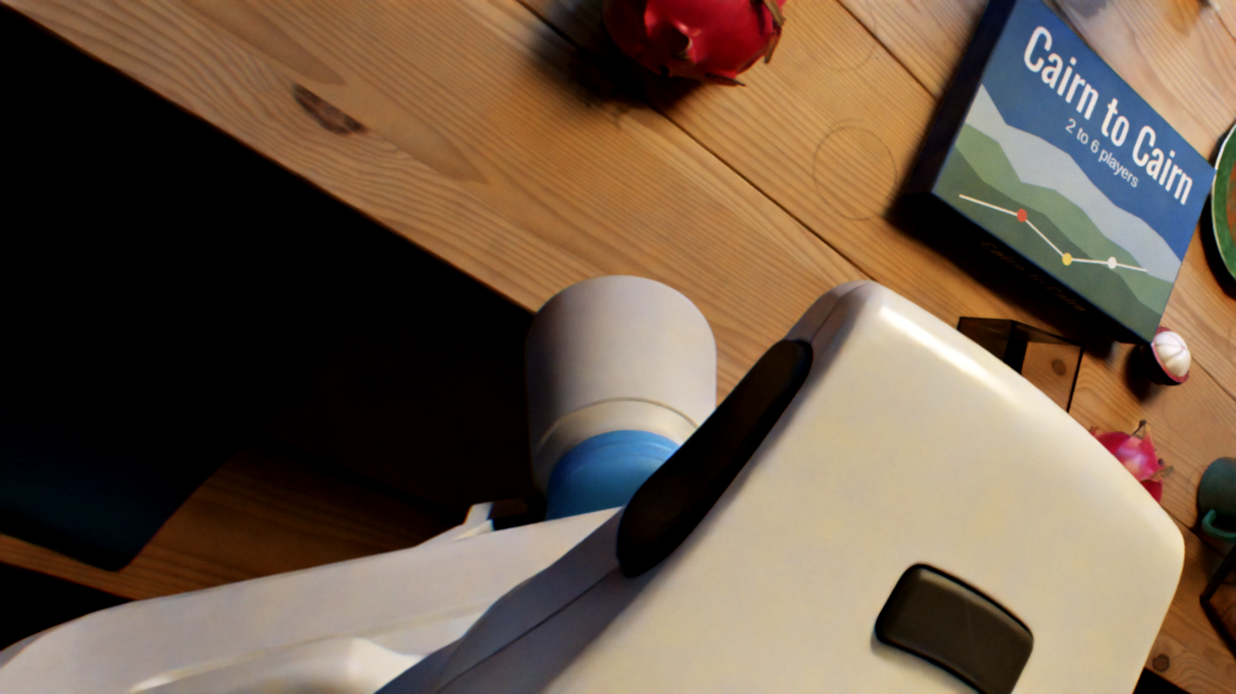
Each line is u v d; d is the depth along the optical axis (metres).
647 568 0.089
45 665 0.144
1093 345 0.826
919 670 0.099
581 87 0.534
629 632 0.082
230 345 0.658
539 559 0.178
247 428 0.669
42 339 0.598
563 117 0.529
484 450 0.774
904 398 0.099
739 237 0.604
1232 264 0.915
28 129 0.588
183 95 0.426
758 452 0.091
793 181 0.624
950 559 0.102
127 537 0.626
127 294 0.621
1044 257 0.714
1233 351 0.960
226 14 0.432
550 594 0.098
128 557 0.628
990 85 0.663
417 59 0.482
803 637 0.091
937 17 0.685
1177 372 0.837
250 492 0.678
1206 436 0.945
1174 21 0.851
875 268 0.672
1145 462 0.769
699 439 0.106
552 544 0.184
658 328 0.276
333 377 0.703
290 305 0.676
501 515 0.223
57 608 0.809
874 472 0.096
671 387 0.252
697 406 0.257
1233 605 0.981
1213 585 0.973
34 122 0.590
